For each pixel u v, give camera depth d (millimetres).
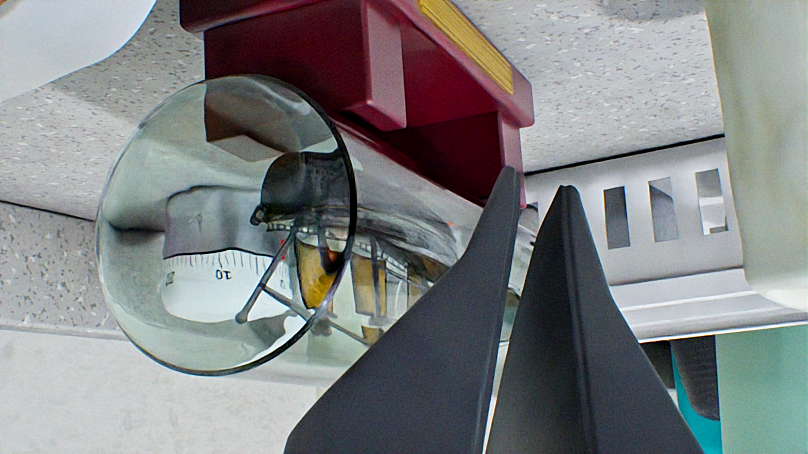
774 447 639
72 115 398
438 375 127
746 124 201
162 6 312
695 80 403
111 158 453
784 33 192
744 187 200
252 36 281
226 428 645
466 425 121
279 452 685
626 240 501
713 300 590
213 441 633
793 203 188
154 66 356
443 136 375
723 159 468
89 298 541
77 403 549
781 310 578
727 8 207
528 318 166
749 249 201
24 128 409
